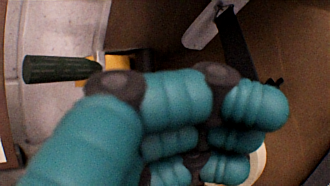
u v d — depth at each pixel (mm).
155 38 348
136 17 386
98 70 297
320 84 163
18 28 346
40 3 358
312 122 171
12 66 369
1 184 425
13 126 417
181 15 299
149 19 356
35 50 397
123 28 424
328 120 157
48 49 420
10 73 371
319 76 163
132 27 398
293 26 179
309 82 173
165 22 326
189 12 287
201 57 279
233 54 169
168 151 52
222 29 198
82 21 450
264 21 204
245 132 51
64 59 235
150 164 61
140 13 375
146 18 363
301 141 181
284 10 184
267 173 213
